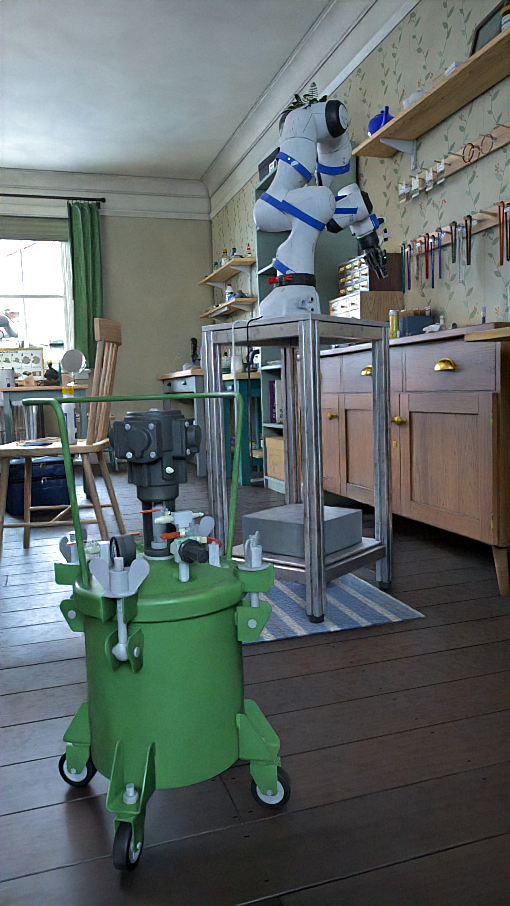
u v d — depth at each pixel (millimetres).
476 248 2604
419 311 2855
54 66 3996
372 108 3316
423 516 2276
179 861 910
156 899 843
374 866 887
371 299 3092
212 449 1989
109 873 891
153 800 1048
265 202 1960
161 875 884
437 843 928
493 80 2397
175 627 920
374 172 3335
